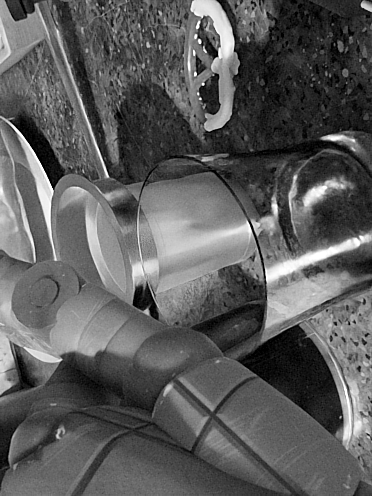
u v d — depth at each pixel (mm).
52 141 593
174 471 109
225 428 113
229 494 105
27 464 118
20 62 602
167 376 125
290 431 113
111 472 111
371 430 381
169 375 125
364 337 368
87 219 414
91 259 419
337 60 336
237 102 399
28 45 538
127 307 137
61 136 577
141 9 447
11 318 147
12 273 147
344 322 376
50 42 501
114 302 138
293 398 369
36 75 585
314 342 389
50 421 123
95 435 117
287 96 367
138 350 130
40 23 504
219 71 384
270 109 379
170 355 127
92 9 492
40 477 115
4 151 577
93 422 120
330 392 381
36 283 143
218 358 127
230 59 379
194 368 124
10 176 581
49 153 603
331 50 337
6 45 526
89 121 506
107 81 501
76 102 506
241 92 394
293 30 352
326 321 387
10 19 529
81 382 141
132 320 134
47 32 499
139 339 132
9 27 527
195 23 392
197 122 432
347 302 371
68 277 142
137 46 461
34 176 624
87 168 557
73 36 522
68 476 114
